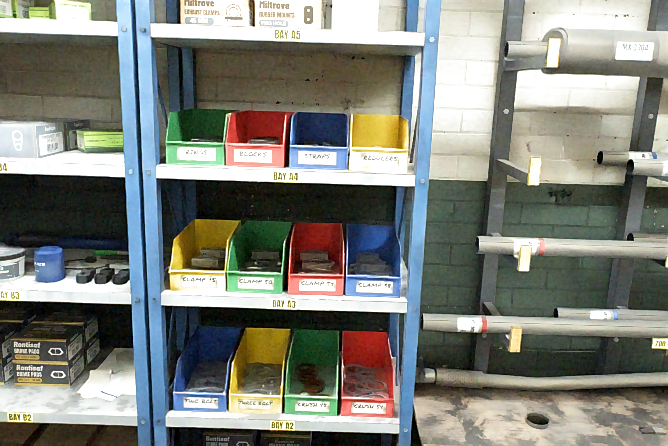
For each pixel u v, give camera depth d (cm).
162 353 157.6
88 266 174.5
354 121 175.7
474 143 190.0
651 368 208.2
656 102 181.0
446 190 193.6
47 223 196.7
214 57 184.1
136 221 149.2
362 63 184.4
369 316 204.0
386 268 180.9
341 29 144.7
